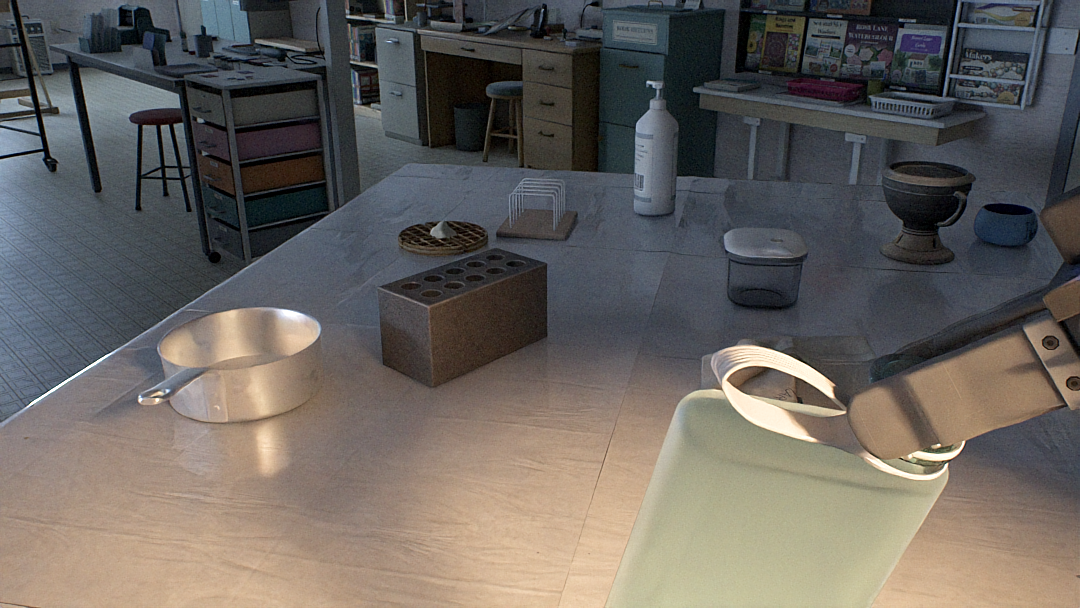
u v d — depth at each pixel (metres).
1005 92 3.781
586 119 5.010
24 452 1.107
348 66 4.091
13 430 1.156
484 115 5.882
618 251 1.782
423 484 1.036
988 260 1.723
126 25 4.953
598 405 1.205
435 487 1.030
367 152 5.921
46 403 1.221
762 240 1.490
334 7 3.974
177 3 9.771
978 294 1.565
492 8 6.081
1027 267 1.687
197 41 4.305
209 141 3.646
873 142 4.317
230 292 1.589
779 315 1.484
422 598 0.860
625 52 4.716
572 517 0.976
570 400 1.219
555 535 0.947
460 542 0.938
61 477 1.056
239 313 1.312
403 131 6.161
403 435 1.136
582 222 1.960
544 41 5.121
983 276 1.645
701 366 1.312
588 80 4.942
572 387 1.253
